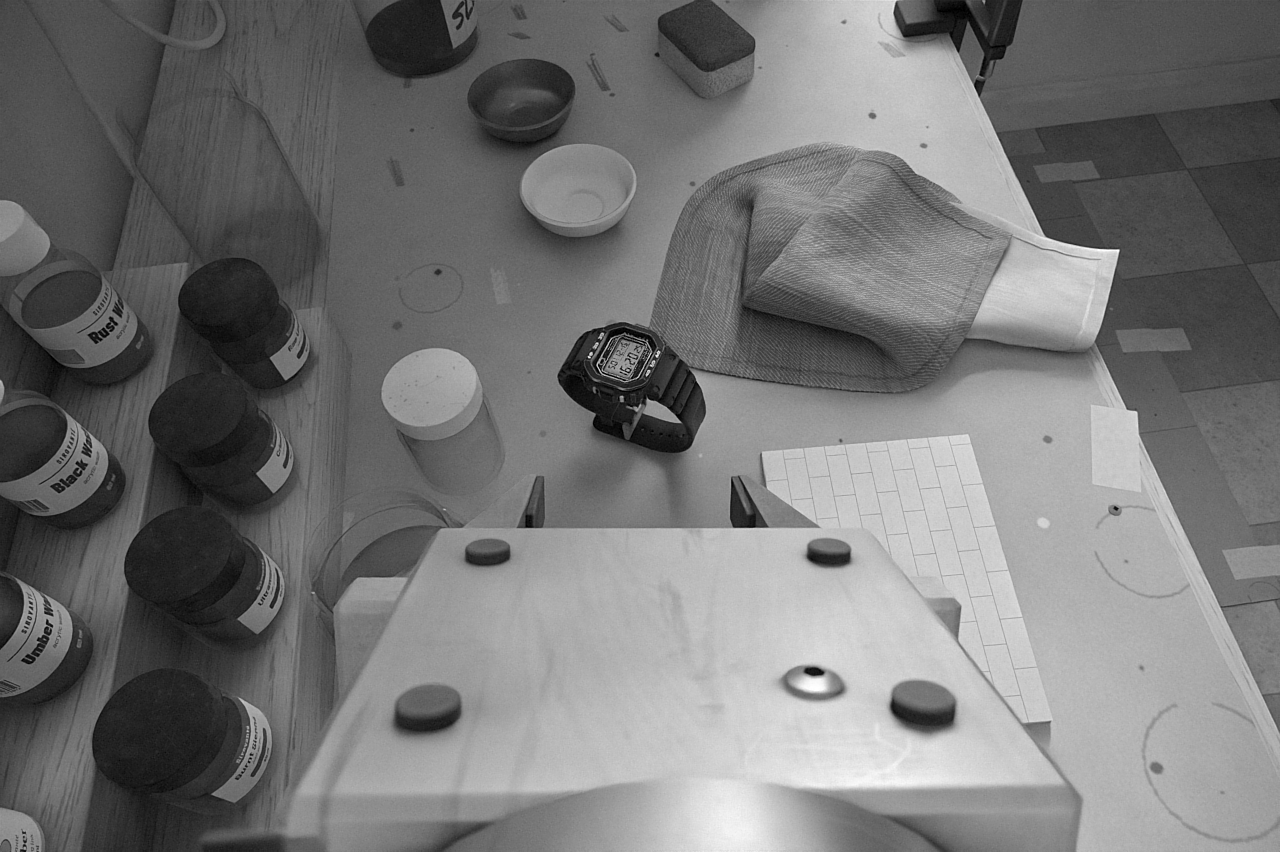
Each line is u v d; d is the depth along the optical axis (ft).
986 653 1.374
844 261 1.690
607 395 1.411
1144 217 5.659
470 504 1.556
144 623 1.207
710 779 0.231
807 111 2.039
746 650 0.320
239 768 1.105
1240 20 5.635
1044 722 1.329
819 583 0.379
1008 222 1.801
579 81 2.120
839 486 1.531
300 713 1.255
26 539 1.224
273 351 1.423
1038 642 1.395
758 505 0.704
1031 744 0.265
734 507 0.782
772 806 0.223
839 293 1.635
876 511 1.505
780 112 2.040
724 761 0.255
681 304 1.759
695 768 0.251
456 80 2.138
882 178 1.747
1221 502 4.620
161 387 1.347
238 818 1.168
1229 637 1.389
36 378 1.321
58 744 1.080
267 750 1.165
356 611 0.469
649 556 0.406
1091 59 5.743
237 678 1.264
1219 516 4.581
